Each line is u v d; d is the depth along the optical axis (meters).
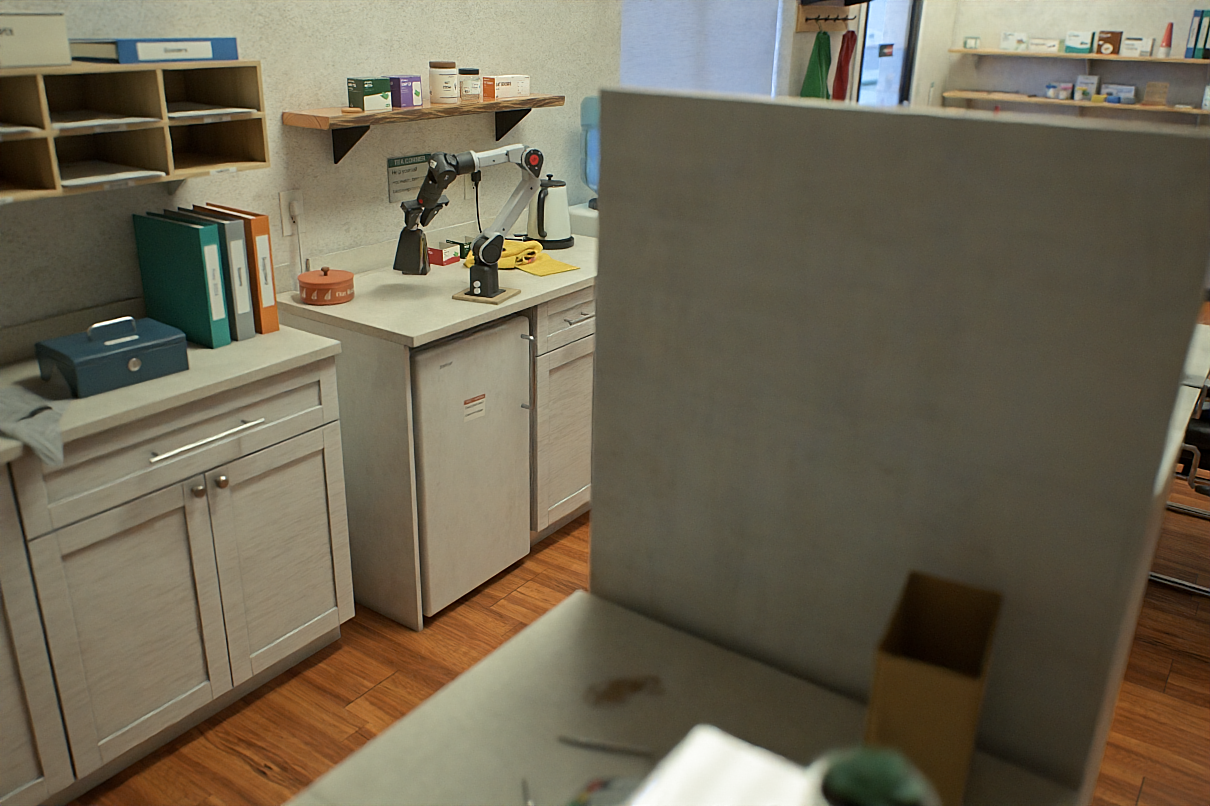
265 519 2.469
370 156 3.087
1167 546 3.472
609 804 1.128
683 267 1.490
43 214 2.323
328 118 2.689
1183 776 2.421
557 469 3.287
